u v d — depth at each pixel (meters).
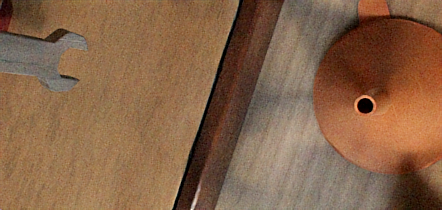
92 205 0.335
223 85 0.460
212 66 0.417
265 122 0.501
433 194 0.453
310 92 0.487
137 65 0.327
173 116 0.389
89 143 0.310
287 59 0.495
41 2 0.244
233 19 0.460
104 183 0.338
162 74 0.356
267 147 0.500
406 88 0.405
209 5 0.381
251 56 0.468
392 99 0.396
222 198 0.515
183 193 0.472
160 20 0.333
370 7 0.467
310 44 0.488
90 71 0.290
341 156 0.478
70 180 0.306
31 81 0.254
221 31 0.411
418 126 0.418
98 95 0.303
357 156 0.461
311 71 0.487
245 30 0.453
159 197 0.412
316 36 0.486
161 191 0.412
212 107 0.463
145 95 0.346
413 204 0.458
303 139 0.489
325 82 0.463
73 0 0.261
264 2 0.453
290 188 0.493
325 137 0.479
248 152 0.507
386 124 0.407
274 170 0.498
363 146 0.443
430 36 0.443
